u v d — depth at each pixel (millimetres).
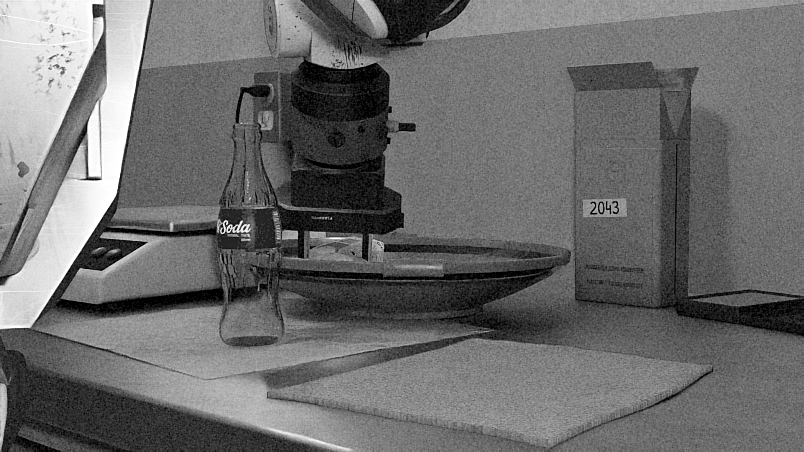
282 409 634
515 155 1304
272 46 900
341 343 846
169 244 1075
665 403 646
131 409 680
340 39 889
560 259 959
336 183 965
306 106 918
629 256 1052
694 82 1138
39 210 250
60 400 740
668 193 1039
